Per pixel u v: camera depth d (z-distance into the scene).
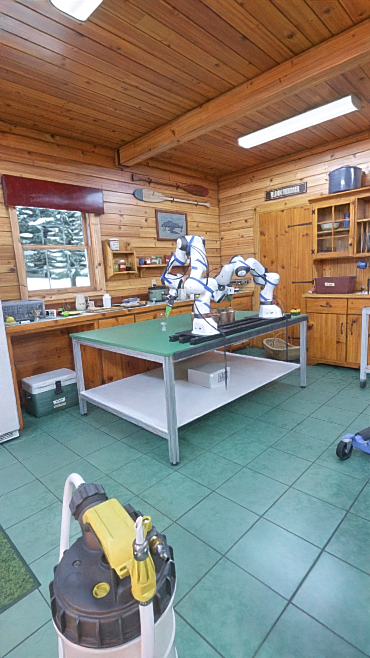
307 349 4.175
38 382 3.058
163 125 3.333
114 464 2.245
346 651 1.088
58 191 3.420
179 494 1.904
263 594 1.293
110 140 3.648
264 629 1.168
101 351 3.335
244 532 1.602
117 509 0.748
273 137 3.633
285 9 1.931
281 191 4.599
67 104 2.842
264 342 4.753
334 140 4.032
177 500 1.854
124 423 2.858
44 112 2.956
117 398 2.800
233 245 5.317
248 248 5.134
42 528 1.704
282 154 4.429
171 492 1.925
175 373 3.401
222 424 2.735
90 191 3.678
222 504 1.802
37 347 3.473
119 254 4.095
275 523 1.647
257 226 4.943
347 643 1.110
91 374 3.491
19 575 1.432
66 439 2.633
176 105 2.969
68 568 0.737
